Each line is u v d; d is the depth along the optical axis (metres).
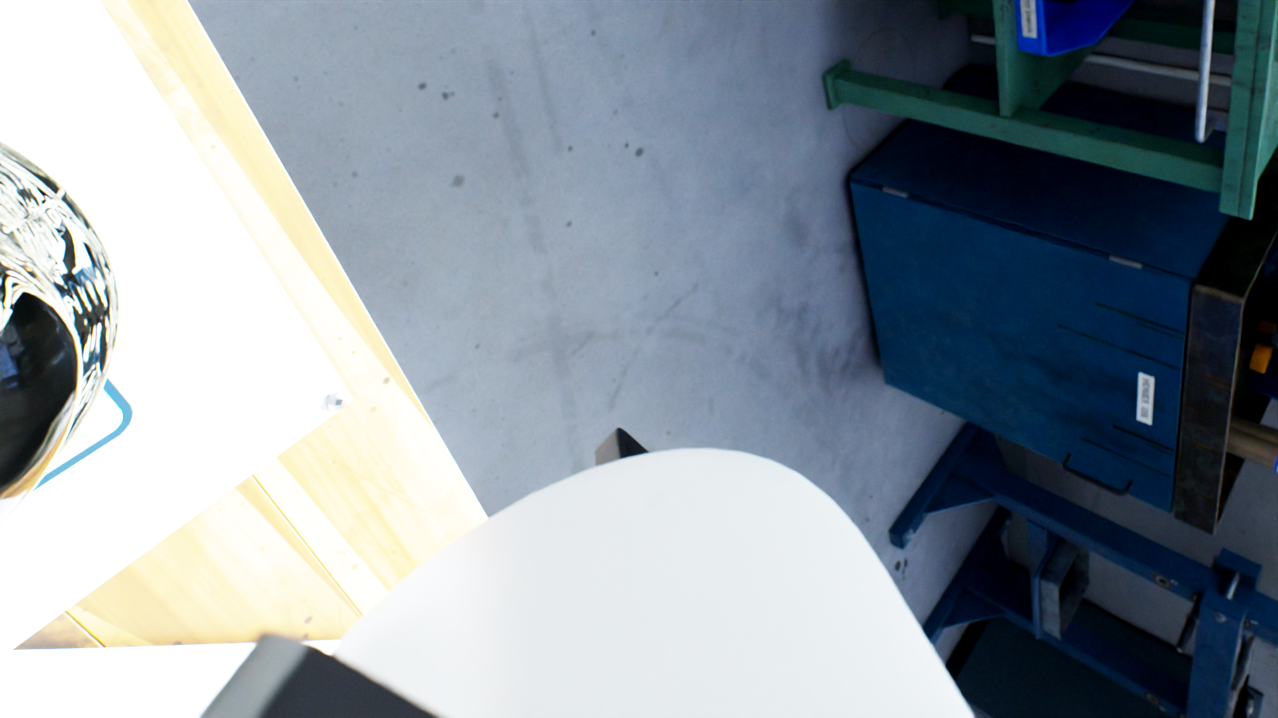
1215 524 1.741
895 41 1.984
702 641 0.056
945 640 3.072
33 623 0.201
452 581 0.071
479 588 0.068
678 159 1.527
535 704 0.053
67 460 0.199
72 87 0.185
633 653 0.055
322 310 0.240
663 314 1.582
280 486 0.241
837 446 2.176
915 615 2.808
